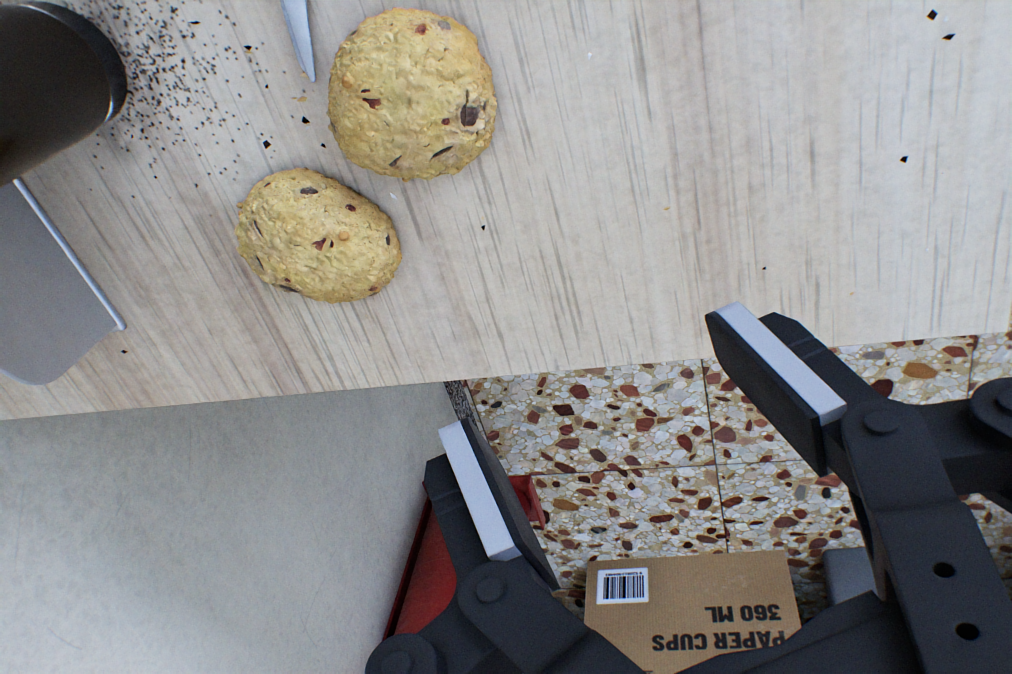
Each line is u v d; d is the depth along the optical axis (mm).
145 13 314
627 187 334
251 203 341
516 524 141
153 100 337
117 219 378
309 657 903
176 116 340
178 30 317
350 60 293
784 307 361
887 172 316
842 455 136
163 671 673
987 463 128
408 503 1251
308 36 305
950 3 276
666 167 327
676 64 301
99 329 401
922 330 359
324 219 334
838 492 1666
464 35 293
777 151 316
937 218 325
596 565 1896
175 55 324
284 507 894
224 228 373
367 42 288
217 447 788
